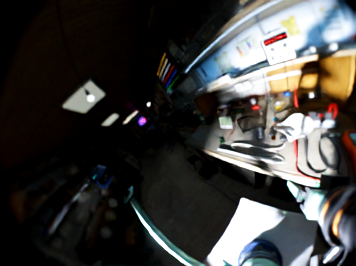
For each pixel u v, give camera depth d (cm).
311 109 16.0
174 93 153.8
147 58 81.8
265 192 49.4
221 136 53.3
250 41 30.9
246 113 54.0
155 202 114.7
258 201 47.4
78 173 64.0
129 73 108.3
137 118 461.7
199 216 66.4
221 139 50.6
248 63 45.7
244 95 71.7
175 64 94.5
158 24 37.5
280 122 28.6
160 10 22.9
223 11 20.8
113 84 96.6
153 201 118.8
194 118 105.1
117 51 50.3
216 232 42.6
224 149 41.7
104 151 211.9
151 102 321.4
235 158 34.2
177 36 57.5
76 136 78.2
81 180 63.5
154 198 124.8
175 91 149.2
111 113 170.3
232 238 14.5
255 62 41.2
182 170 155.3
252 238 10.6
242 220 19.5
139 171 273.3
